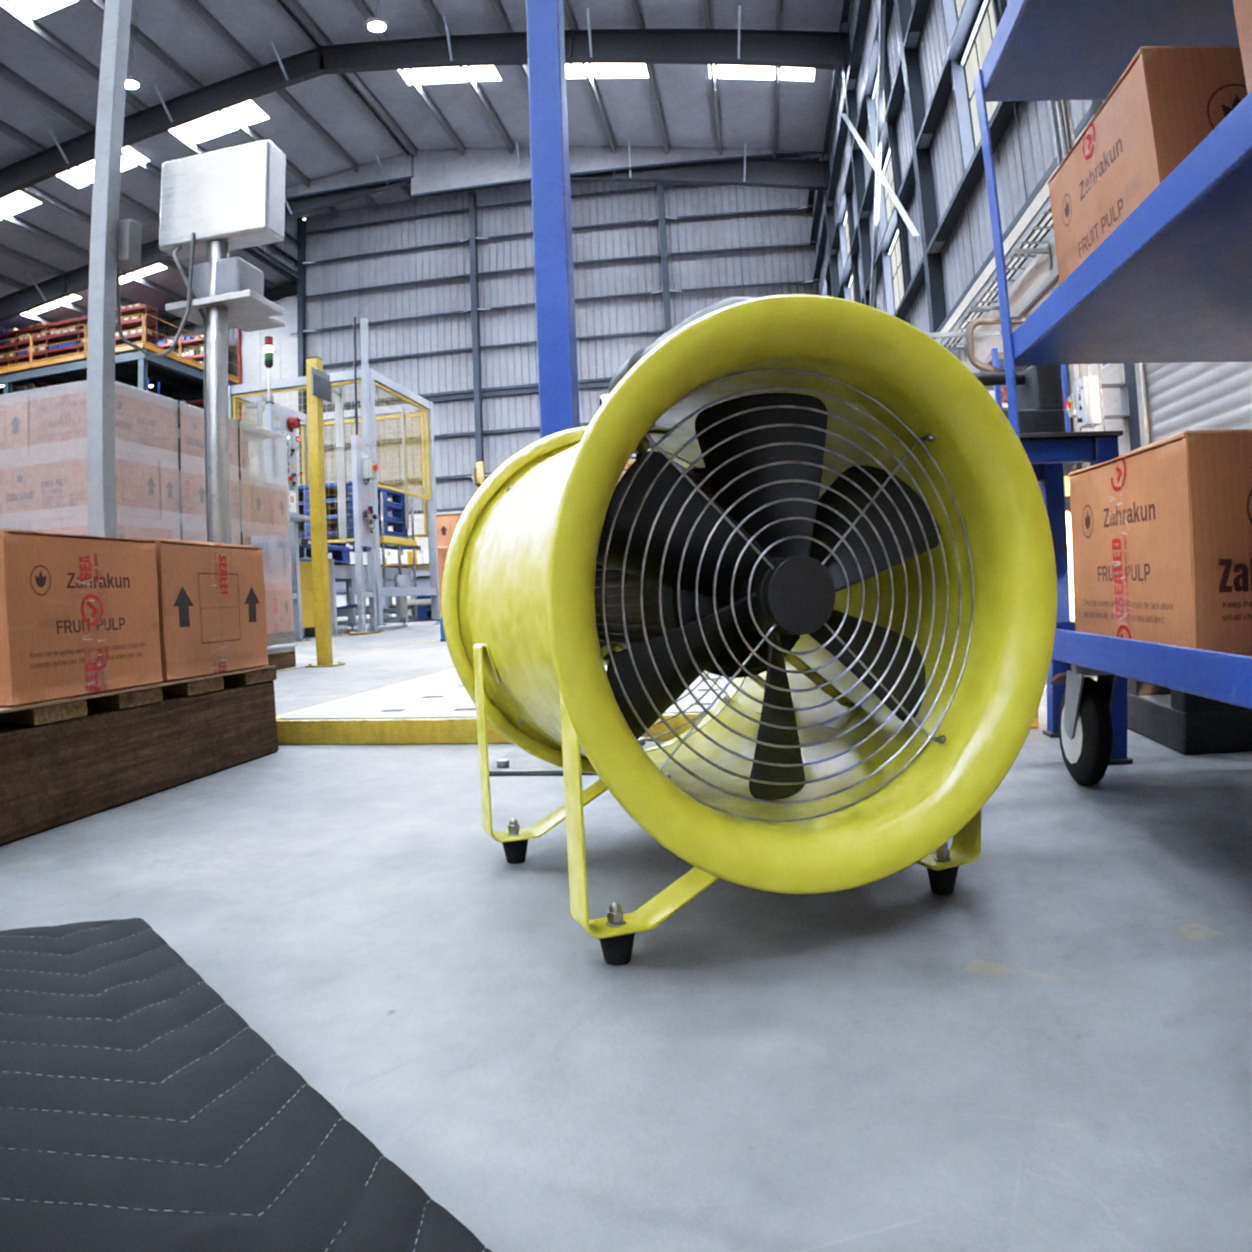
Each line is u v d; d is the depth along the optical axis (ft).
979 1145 1.160
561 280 4.270
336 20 57.605
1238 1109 1.146
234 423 10.737
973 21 26.523
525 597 2.207
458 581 2.892
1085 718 3.126
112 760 3.568
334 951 2.030
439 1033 1.616
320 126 71.906
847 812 2.050
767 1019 1.622
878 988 1.716
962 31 27.134
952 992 1.665
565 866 2.674
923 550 2.177
